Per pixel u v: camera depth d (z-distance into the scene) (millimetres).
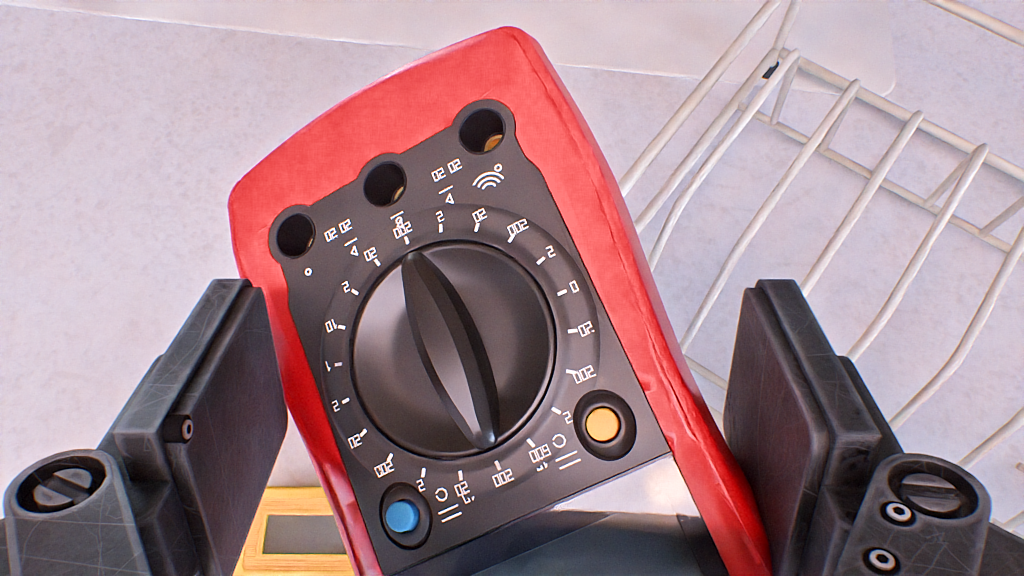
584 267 129
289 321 144
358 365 136
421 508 130
